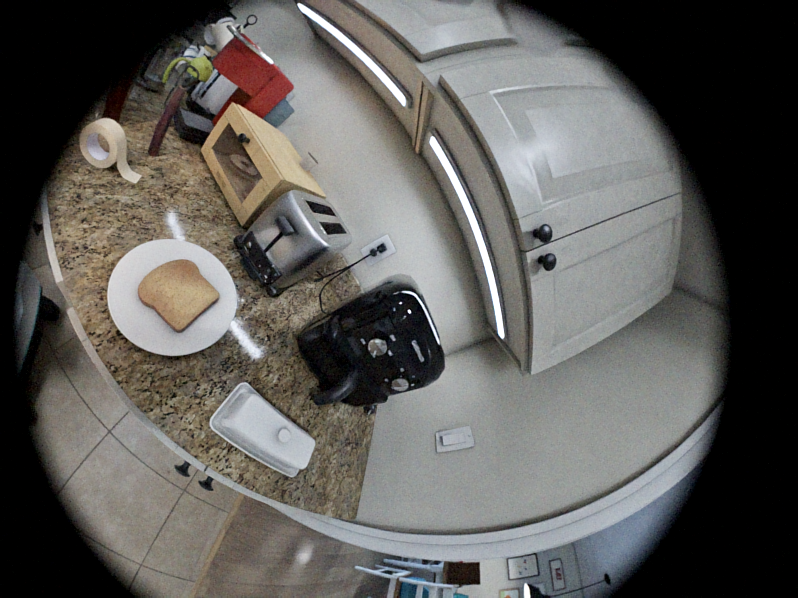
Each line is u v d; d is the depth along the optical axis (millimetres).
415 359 297
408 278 357
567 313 230
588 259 169
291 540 559
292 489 209
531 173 135
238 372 230
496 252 309
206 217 223
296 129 337
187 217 182
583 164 86
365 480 418
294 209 239
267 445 179
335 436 363
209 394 174
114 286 69
